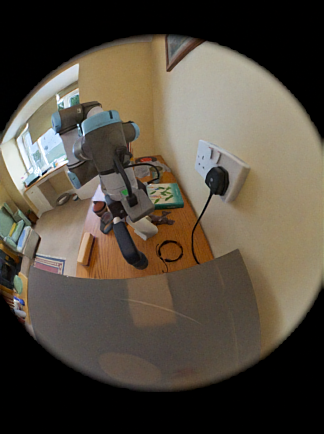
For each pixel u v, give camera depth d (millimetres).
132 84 433
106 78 277
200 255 273
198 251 282
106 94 451
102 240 307
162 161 693
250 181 123
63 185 1505
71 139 185
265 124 51
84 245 255
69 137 175
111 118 92
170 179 527
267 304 58
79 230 1142
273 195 83
